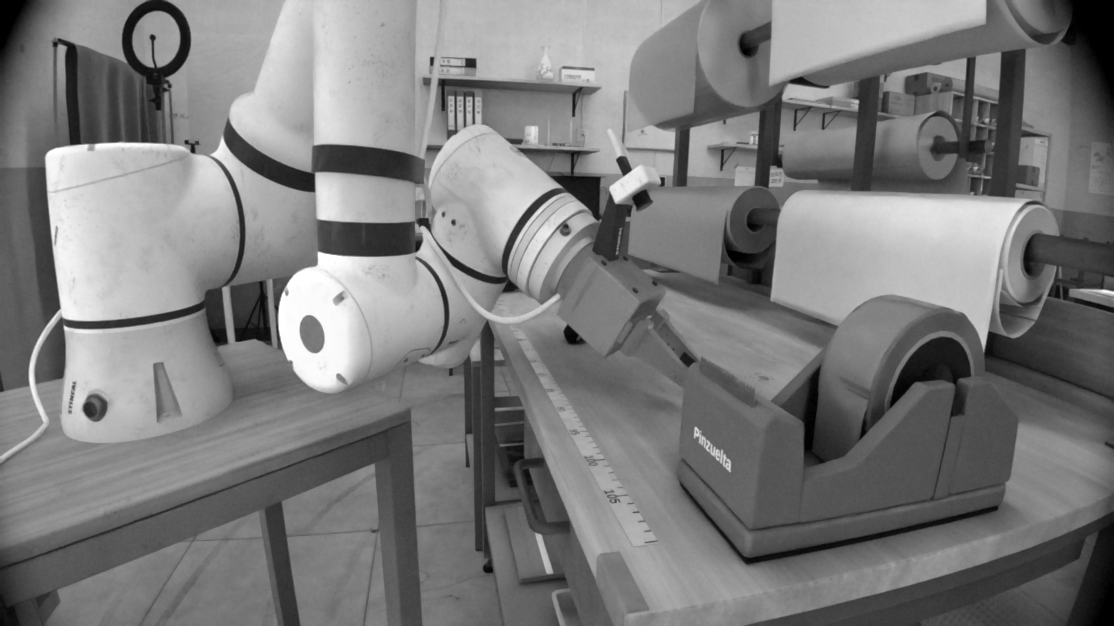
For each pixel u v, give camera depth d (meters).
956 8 0.416
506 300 1.001
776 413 0.265
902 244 0.555
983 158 4.174
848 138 1.012
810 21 0.613
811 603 0.272
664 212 1.150
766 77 0.920
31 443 0.501
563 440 0.429
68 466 0.464
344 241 0.435
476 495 1.587
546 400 0.512
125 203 0.500
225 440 0.541
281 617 1.009
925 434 0.289
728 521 0.296
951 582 0.339
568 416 0.475
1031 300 0.459
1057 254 0.415
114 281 0.508
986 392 0.294
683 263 1.061
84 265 0.495
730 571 0.279
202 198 0.579
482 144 0.522
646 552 0.294
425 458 2.199
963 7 0.409
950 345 0.305
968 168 4.130
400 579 0.670
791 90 4.292
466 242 0.528
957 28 0.419
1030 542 0.310
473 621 1.351
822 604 0.274
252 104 0.618
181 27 2.093
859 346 0.317
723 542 0.303
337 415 0.615
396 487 0.644
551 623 1.074
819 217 0.691
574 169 4.073
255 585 1.429
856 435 0.310
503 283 0.577
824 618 0.316
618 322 0.470
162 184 0.529
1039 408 0.502
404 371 3.274
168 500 0.440
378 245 0.441
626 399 0.519
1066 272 5.299
